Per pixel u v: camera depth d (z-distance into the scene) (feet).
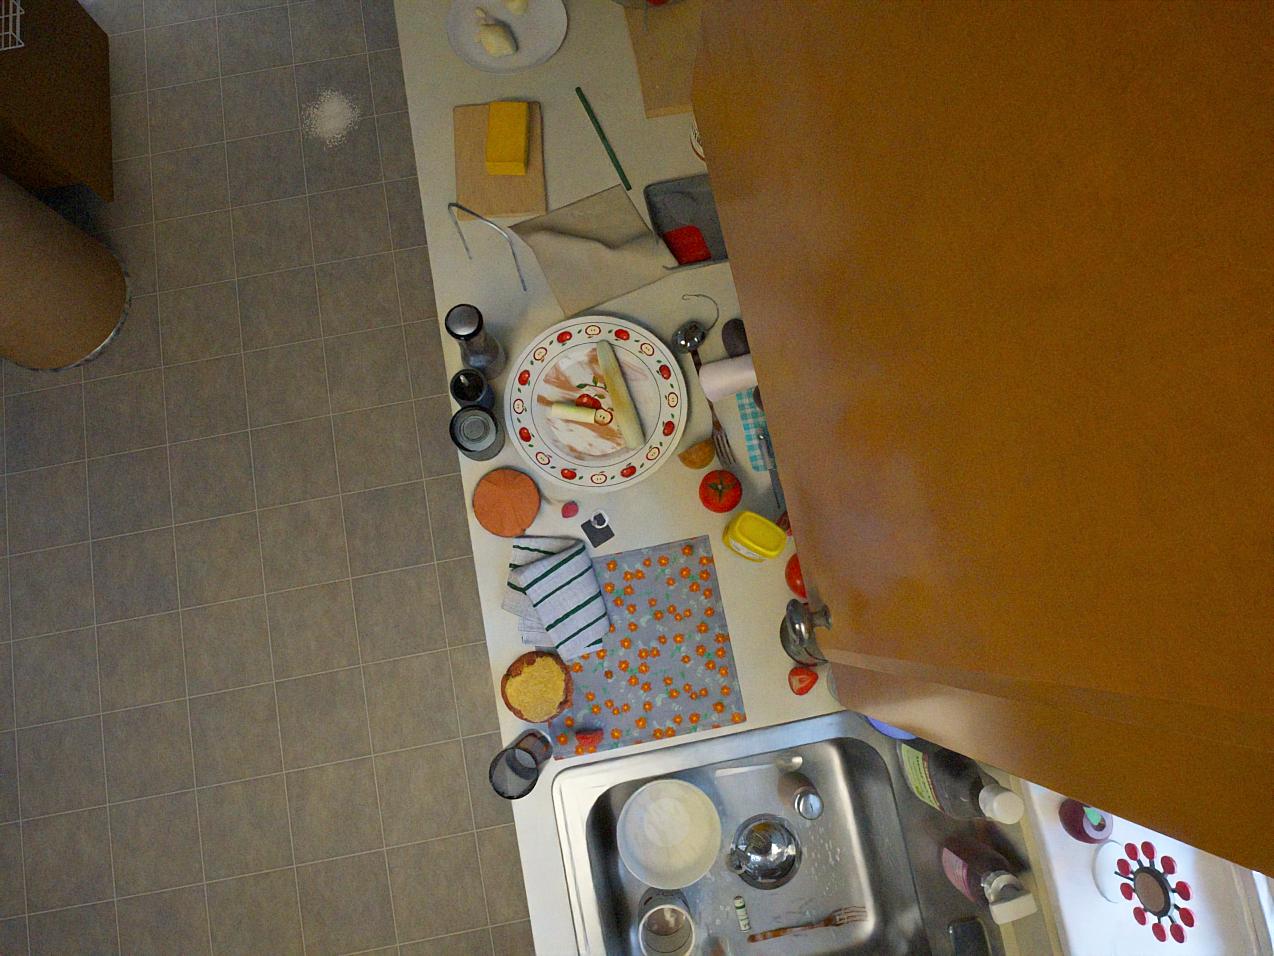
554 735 3.281
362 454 6.557
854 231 1.077
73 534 6.372
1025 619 0.807
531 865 3.179
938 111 0.791
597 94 3.901
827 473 1.418
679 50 3.880
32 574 6.299
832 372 1.285
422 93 3.884
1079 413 0.655
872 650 1.342
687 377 3.611
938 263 0.854
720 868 3.716
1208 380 0.510
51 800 5.953
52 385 6.624
